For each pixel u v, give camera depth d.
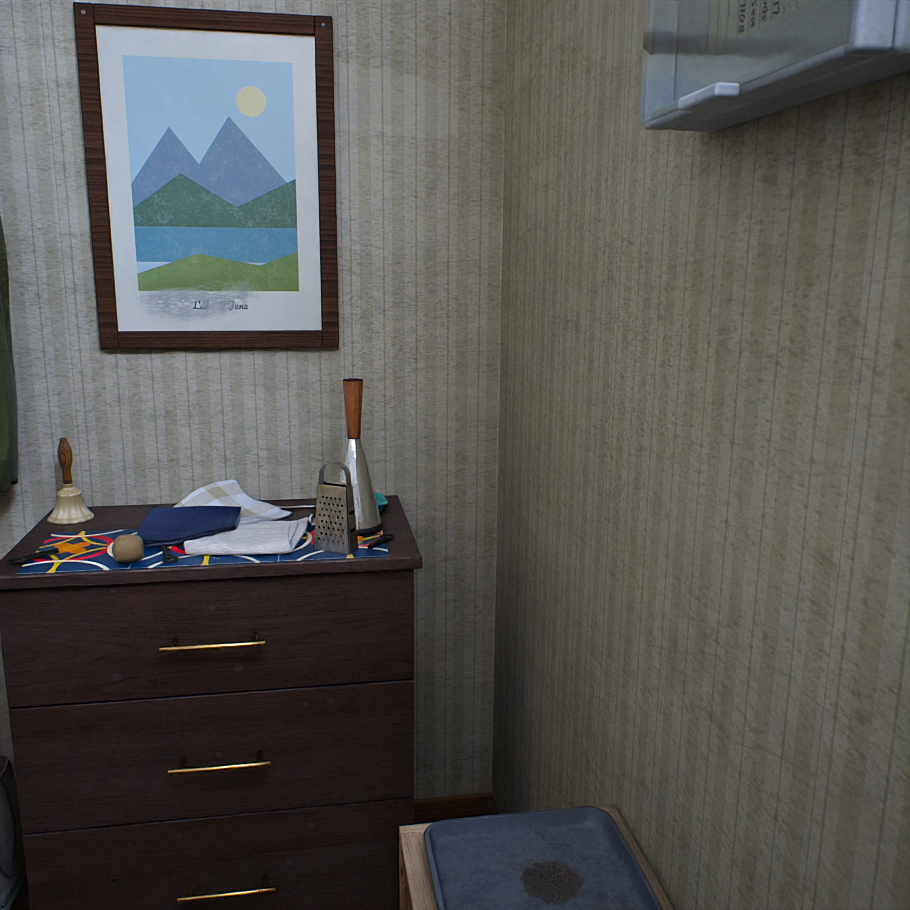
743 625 0.825
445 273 1.773
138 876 1.521
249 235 1.682
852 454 0.652
